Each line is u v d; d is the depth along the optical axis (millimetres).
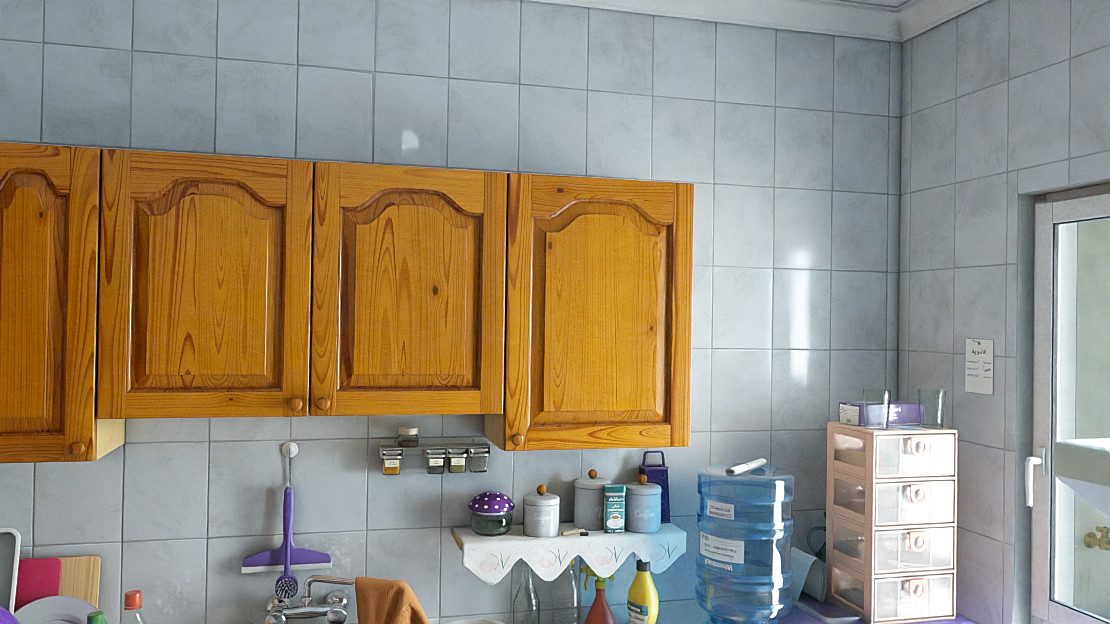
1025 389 2301
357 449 2335
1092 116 2074
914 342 2692
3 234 1862
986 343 2392
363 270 2056
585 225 2197
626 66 2538
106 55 2182
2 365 1861
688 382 2265
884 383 2754
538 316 2172
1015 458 2292
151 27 2209
